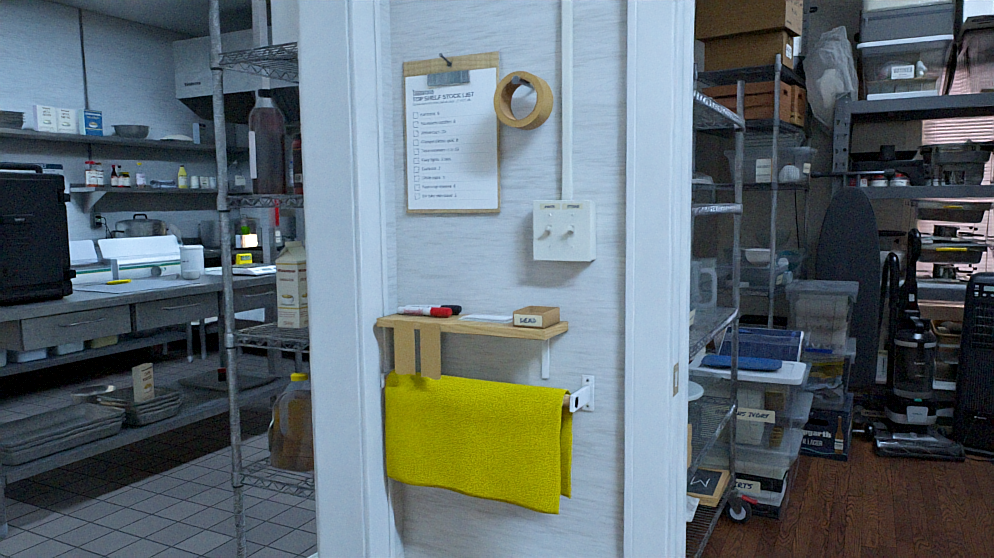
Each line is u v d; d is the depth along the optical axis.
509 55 1.432
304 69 1.482
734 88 3.780
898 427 3.676
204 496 3.186
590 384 1.418
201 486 3.300
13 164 2.878
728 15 3.718
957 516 2.898
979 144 3.704
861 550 2.629
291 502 3.111
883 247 3.980
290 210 6.592
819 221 4.684
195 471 3.487
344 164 1.460
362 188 1.466
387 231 1.571
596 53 1.351
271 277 3.944
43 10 5.304
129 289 3.335
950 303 4.399
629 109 1.314
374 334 1.520
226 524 2.904
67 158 5.504
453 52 1.488
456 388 1.450
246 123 6.389
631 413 1.369
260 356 6.112
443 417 1.466
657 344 1.338
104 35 5.730
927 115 4.209
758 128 4.155
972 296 3.552
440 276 1.556
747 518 2.832
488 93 1.452
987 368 3.520
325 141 1.476
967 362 3.576
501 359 1.508
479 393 1.424
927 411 3.562
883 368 4.183
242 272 3.951
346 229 1.474
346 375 1.512
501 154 1.461
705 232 4.625
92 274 3.679
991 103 3.599
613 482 1.420
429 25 1.508
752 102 3.737
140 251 4.052
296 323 1.967
